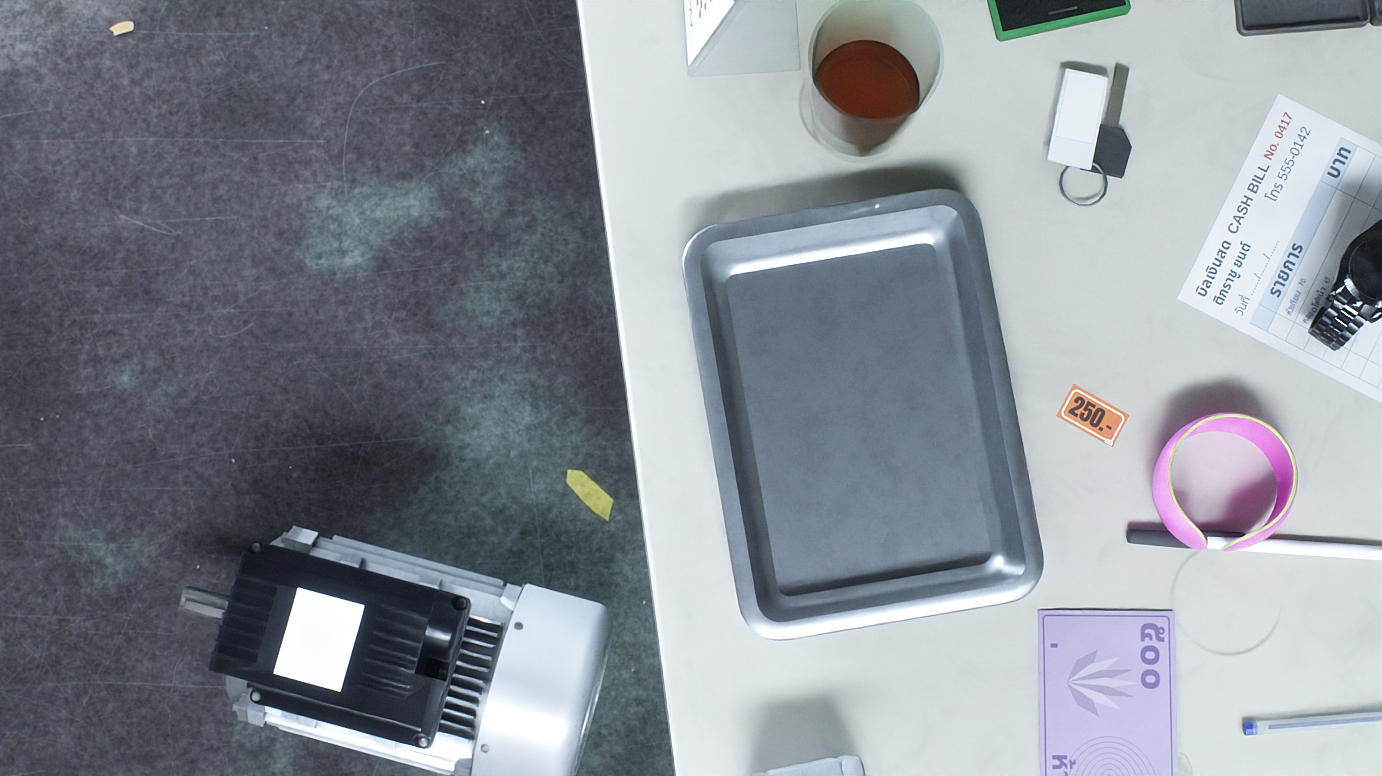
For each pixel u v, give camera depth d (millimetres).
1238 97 1210
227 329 1965
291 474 1947
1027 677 1168
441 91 1994
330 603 1680
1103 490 1181
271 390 1957
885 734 1164
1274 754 1162
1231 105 1209
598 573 1934
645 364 1191
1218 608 1172
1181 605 1172
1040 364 1190
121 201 1981
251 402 1956
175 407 1956
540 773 1760
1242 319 1193
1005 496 1161
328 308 1967
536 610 1785
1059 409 1186
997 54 1214
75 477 1947
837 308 1192
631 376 1190
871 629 1171
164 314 1967
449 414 1954
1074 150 1196
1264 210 1201
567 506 1943
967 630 1171
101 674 1924
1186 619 1171
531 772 1761
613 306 1967
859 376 1187
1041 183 1204
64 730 1917
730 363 1185
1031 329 1193
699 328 1163
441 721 1757
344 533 1940
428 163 1985
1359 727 1163
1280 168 1204
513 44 2000
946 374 1187
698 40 1179
